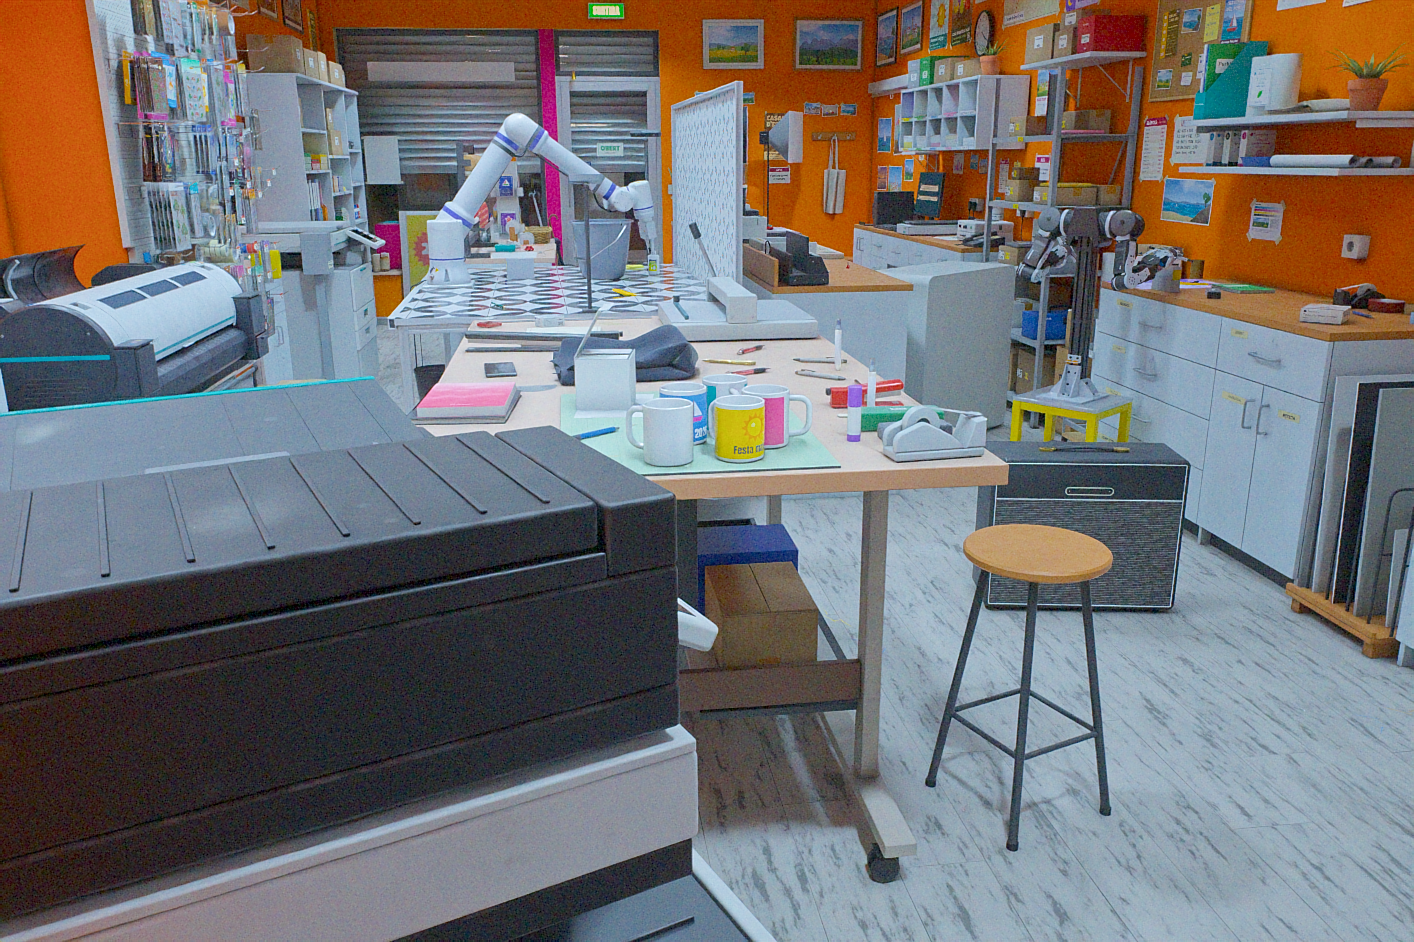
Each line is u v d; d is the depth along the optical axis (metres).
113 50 3.997
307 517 0.600
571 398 2.230
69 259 3.877
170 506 0.621
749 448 1.740
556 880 0.664
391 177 9.939
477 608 0.600
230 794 0.556
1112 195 5.622
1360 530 3.255
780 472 1.714
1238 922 2.086
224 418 0.988
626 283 5.039
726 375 1.967
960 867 2.253
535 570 0.612
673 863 0.710
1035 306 6.258
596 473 0.687
